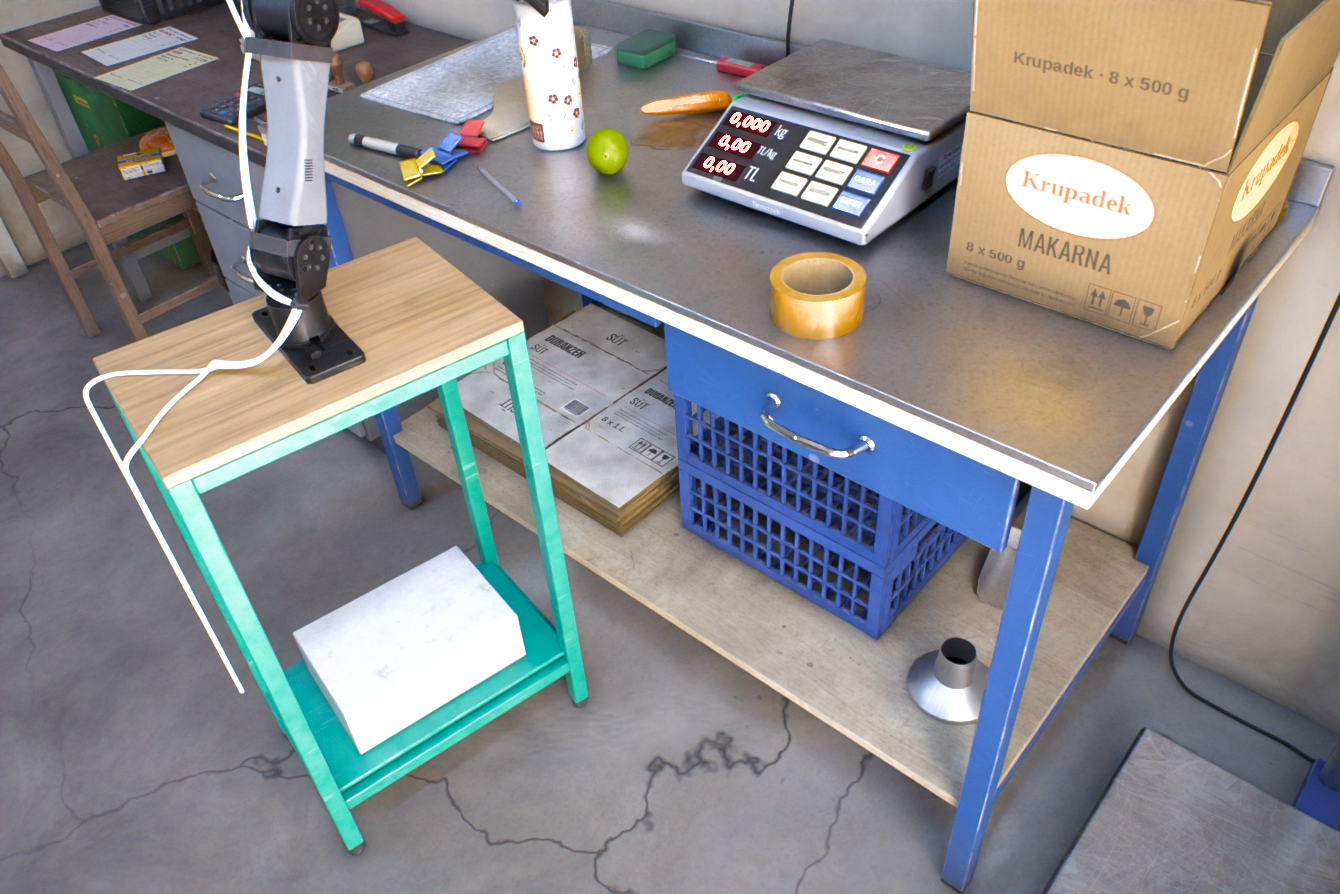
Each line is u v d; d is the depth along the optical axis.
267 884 1.561
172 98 2.053
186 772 1.721
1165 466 1.611
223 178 2.022
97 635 1.965
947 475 1.073
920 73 1.373
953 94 1.313
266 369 1.224
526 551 2.072
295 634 1.612
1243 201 1.027
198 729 1.786
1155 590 1.750
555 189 1.419
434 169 1.474
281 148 1.155
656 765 1.680
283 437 1.145
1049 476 0.942
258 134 1.886
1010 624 1.123
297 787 1.687
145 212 2.406
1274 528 1.540
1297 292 1.343
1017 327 1.102
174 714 1.813
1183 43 0.877
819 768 1.659
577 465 1.847
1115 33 0.910
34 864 1.608
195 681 1.867
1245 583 1.624
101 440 2.434
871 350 1.085
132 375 1.231
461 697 1.624
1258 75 1.152
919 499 1.120
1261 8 0.819
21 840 1.641
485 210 1.383
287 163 1.155
